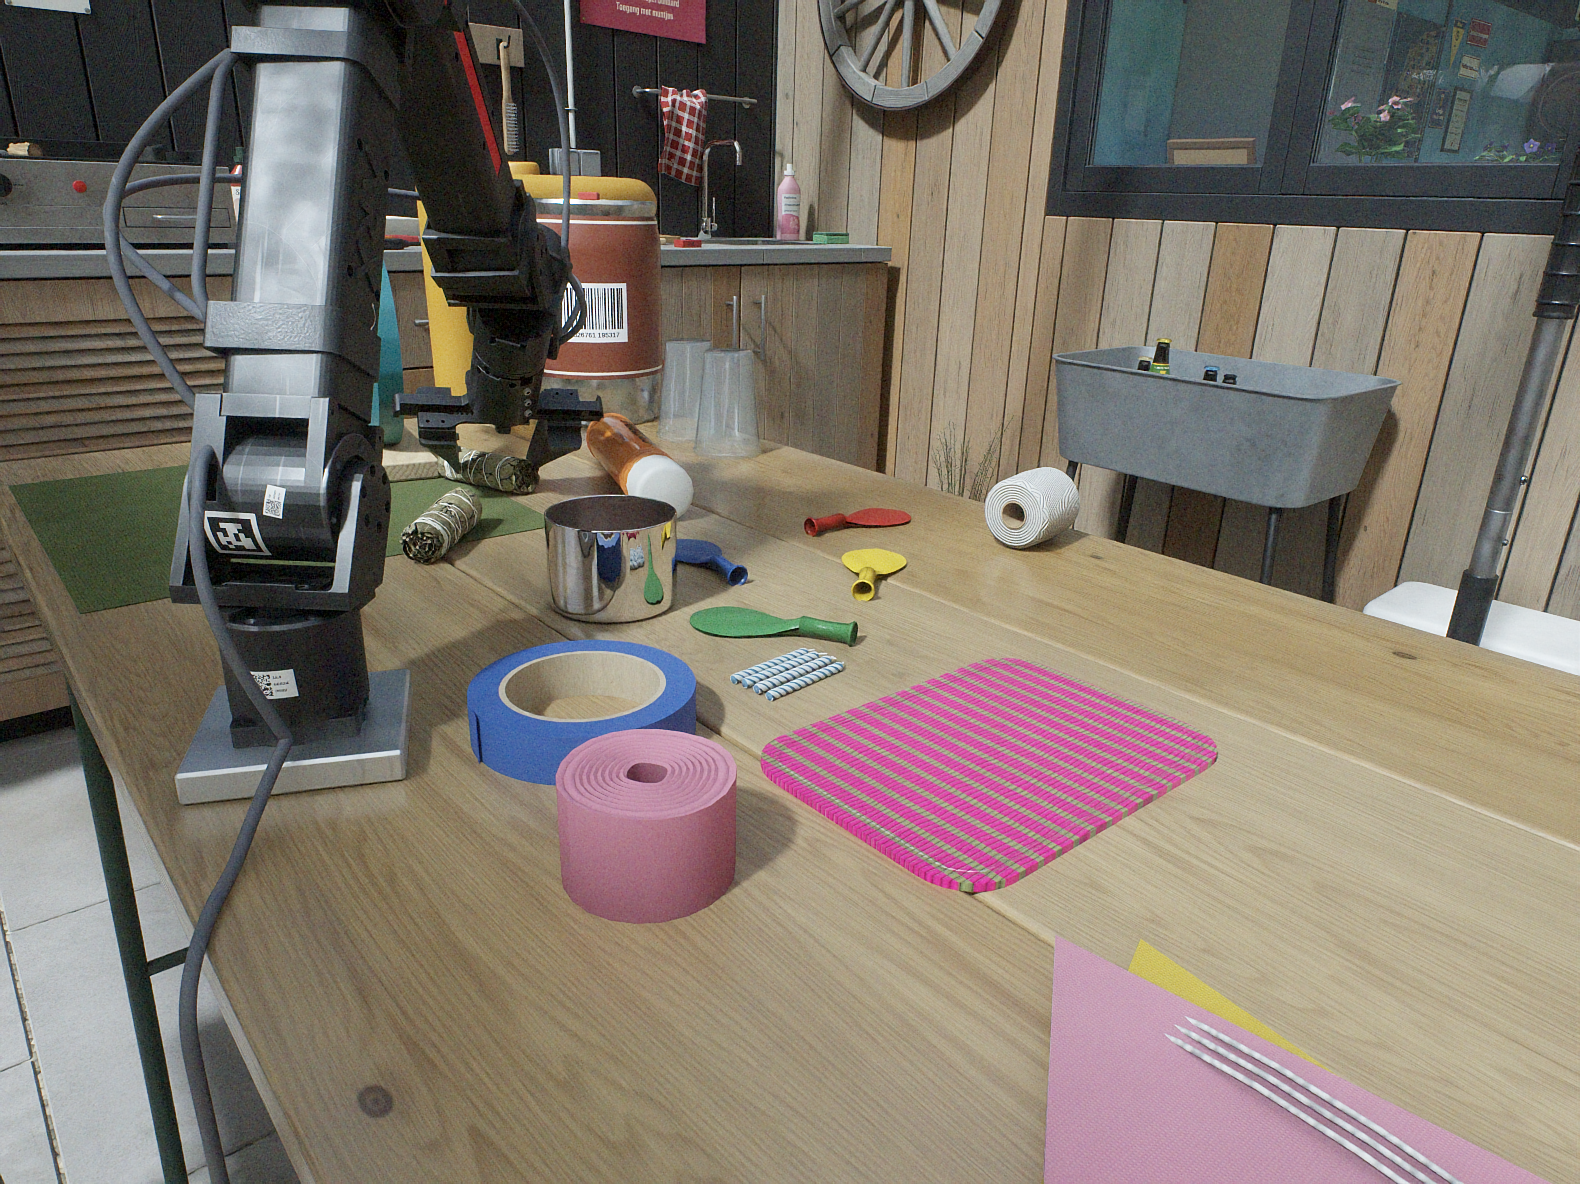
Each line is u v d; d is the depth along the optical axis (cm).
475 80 63.7
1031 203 273.0
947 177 291.9
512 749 48.2
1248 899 41.8
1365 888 42.7
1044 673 60.4
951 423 309.4
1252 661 63.9
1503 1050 34.6
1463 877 43.6
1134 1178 27.9
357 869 41.9
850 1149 30.2
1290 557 240.3
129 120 230.8
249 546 47.0
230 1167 117.0
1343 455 202.0
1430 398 211.7
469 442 113.0
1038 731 53.7
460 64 60.8
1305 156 221.5
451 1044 33.5
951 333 302.4
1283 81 222.1
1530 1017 36.0
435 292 140.6
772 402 294.7
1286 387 226.1
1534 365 134.5
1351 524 228.5
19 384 184.6
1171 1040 32.5
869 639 65.4
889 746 51.8
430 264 139.6
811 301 293.3
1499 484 140.2
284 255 47.1
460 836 44.3
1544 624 191.1
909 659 62.7
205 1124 36.6
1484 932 40.2
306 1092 31.6
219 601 46.5
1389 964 38.4
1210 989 35.0
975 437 303.5
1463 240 201.7
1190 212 241.8
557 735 47.6
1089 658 64.0
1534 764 52.8
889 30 297.6
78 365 189.4
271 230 47.2
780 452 112.7
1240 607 72.5
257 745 47.6
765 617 66.9
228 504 45.8
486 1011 34.9
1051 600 72.8
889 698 56.8
